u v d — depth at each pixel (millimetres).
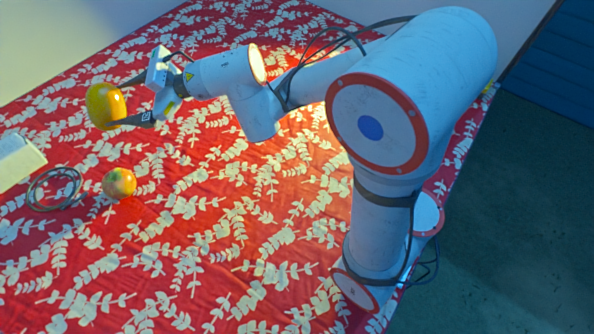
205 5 1432
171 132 1021
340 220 885
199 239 831
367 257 531
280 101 674
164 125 1035
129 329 708
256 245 831
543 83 2283
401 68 283
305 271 802
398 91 268
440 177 986
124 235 825
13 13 943
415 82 276
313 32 1367
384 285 570
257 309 746
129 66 1181
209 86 616
